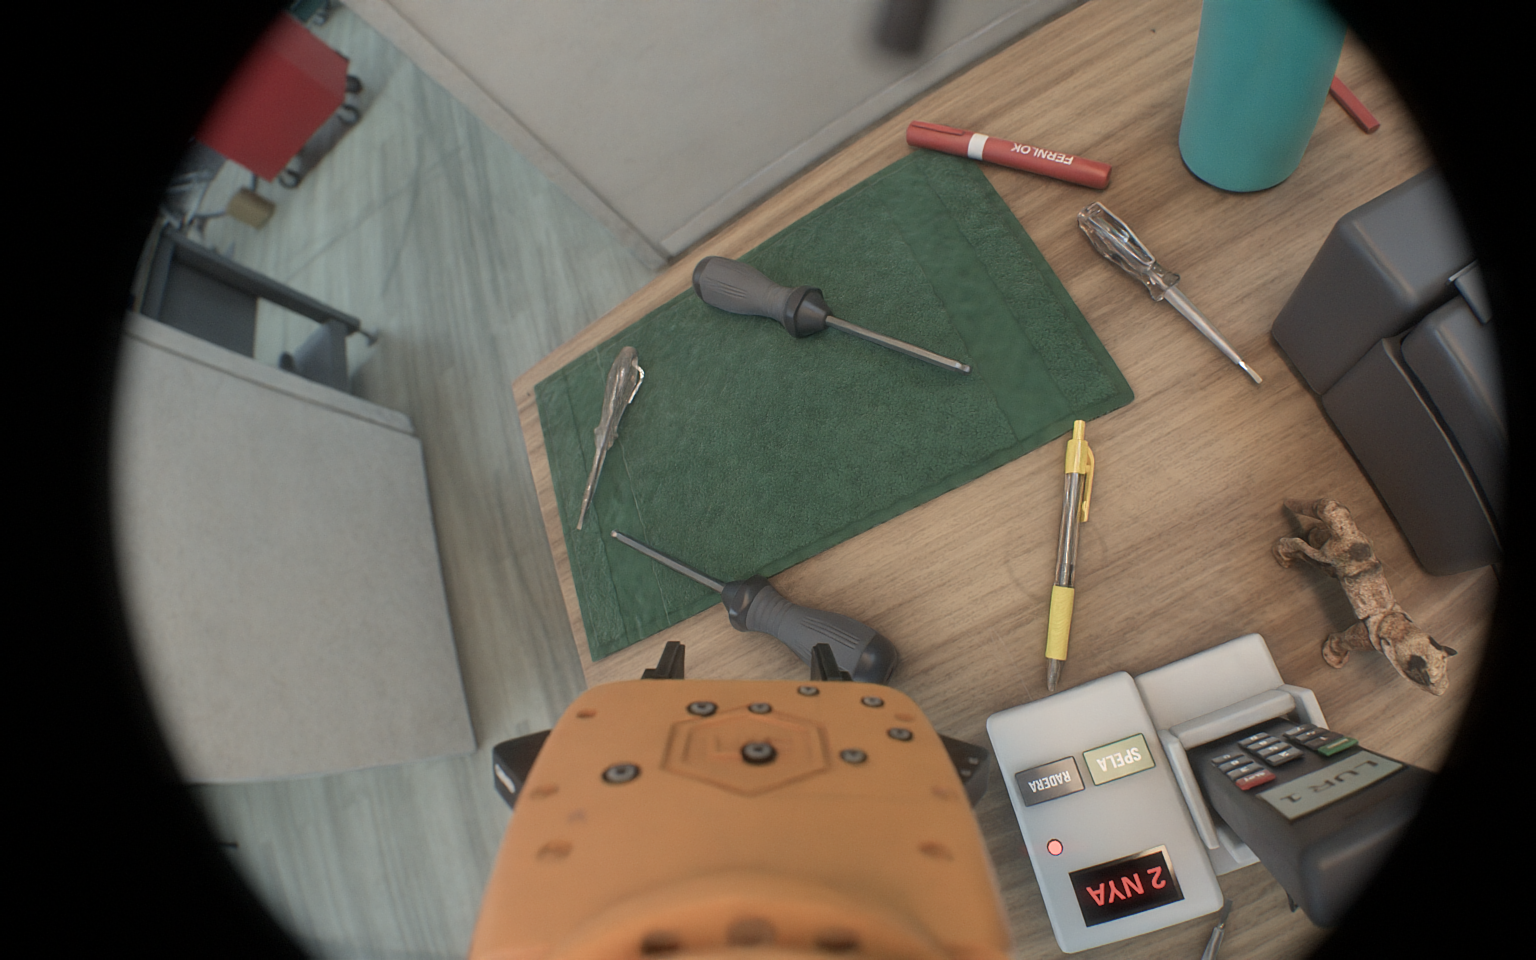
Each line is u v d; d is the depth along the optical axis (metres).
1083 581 0.316
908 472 0.362
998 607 0.329
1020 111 0.398
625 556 0.422
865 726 0.151
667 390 0.444
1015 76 0.406
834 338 0.403
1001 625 0.326
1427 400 0.208
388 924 1.571
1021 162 0.374
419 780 1.643
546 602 1.615
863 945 0.078
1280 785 0.170
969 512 0.347
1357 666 0.258
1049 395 0.342
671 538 0.412
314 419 1.619
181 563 1.105
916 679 0.335
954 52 1.496
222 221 3.530
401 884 1.584
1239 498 0.297
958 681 0.327
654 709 0.154
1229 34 0.243
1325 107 0.321
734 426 0.415
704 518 0.406
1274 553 0.281
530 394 0.503
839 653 0.321
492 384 1.910
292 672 1.236
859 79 1.483
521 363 1.881
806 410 0.398
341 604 1.436
